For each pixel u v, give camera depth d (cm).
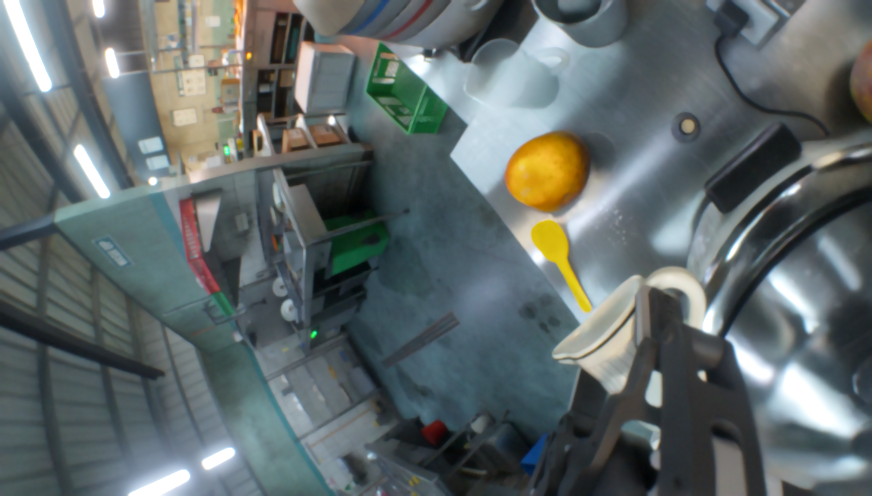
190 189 130.3
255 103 282.5
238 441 267.5
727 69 21.8
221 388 298.4
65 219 69.6
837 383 5.7
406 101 182.4
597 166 40.5
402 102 184.7
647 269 38.4
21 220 81.0
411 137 190.1
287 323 261.9
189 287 190.7
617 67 32.9
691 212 31.3
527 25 55.6
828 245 7.6
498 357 189.9
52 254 117.9
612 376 11.7
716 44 21.6
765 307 11.0
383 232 245.5
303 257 157.7
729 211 17.3
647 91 31.2
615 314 16.5
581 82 37.7
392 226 240.2
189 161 466.1
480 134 55.2
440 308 223.6
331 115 237.4
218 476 221.9
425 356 269.8
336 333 430.9
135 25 230.9
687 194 31.2
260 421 302.5
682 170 30.9
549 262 52.1
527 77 44.0
